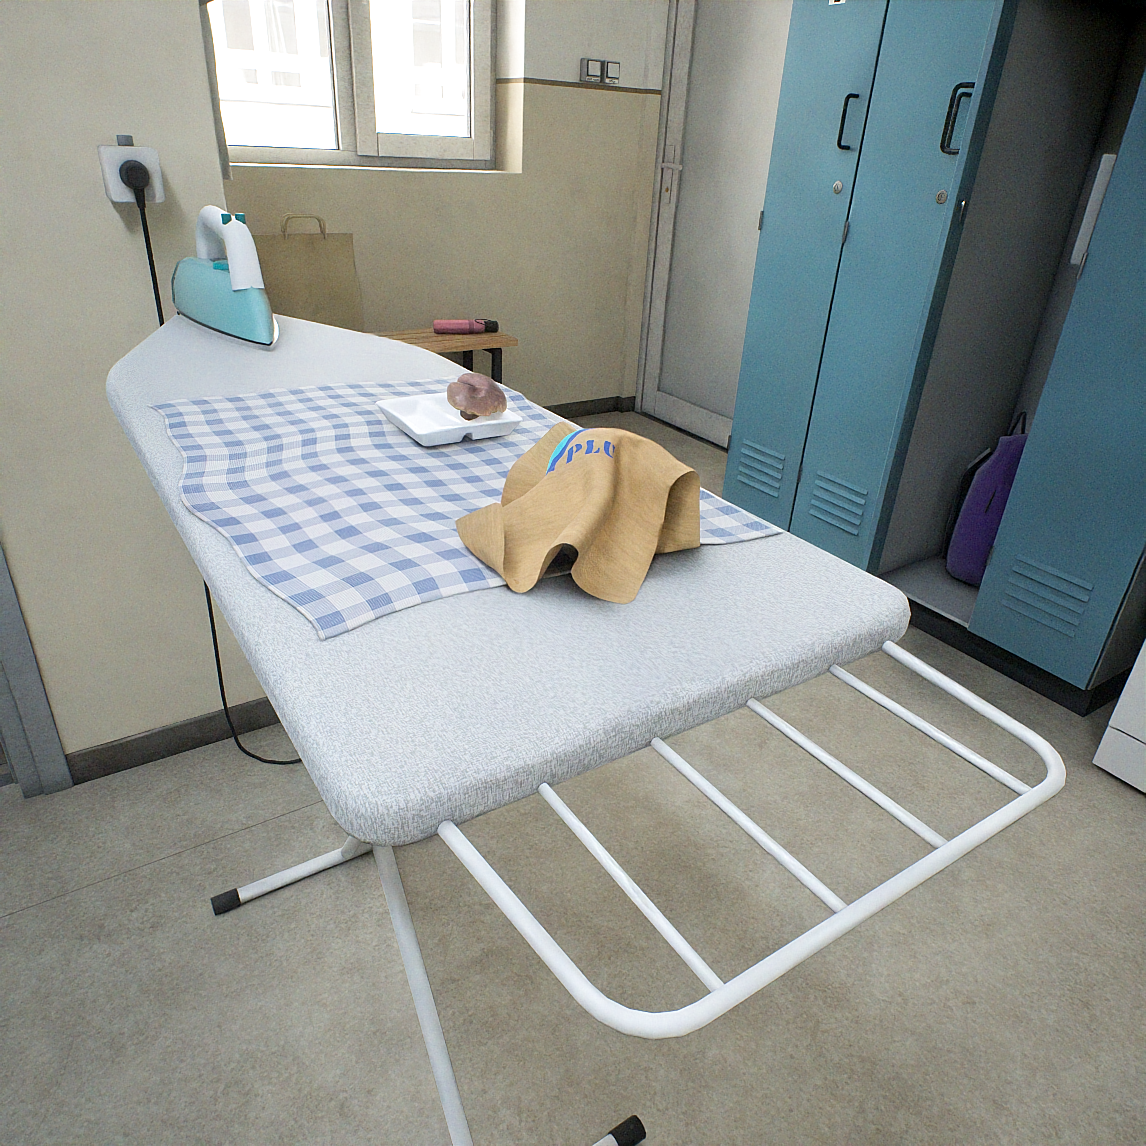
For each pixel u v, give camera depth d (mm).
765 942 1327
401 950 949
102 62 1154
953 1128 1086
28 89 1123
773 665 455
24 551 1355
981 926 1375
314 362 970
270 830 1486
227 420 762
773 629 480
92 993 1195
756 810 1591
